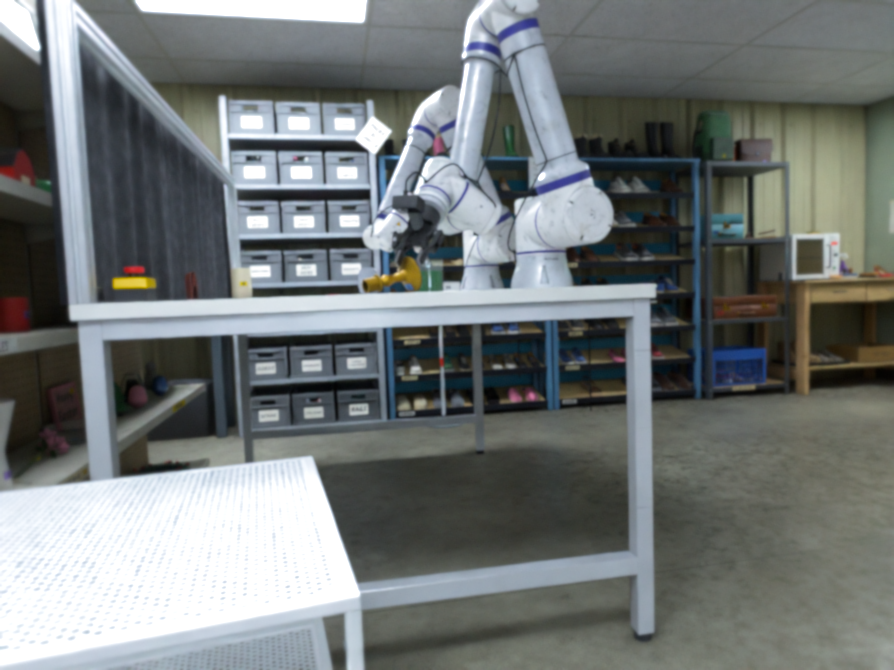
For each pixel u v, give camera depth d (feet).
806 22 11.670
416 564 6.507
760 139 15.506
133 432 6.137
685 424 12.575
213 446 12.149
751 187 16.574
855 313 17.772
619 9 10.843
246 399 10.052
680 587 5.807
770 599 5.528
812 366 15.822
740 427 12.141
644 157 14.770
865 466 9.333
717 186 16.625
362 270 8.643
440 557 6.658
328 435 12.751
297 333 12.952
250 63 12.696
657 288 15.091
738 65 13.847
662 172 16.272
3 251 5.534
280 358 12.923
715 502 8.029
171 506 2.822
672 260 14.963
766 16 11.340
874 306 17.279
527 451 10.913
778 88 15.598
